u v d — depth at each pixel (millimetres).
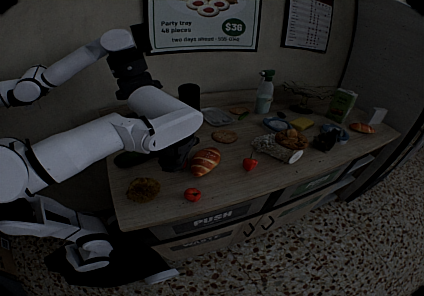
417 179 1577
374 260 902
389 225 1150
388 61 705
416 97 653
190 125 300
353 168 904
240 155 610
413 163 1826
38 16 300
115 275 781
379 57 744
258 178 530
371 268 847
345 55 942
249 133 714
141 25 340
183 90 308
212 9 534
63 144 198
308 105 966
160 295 807
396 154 893
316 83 1056
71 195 1016
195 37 618
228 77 833
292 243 1141
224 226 661
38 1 229
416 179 1579
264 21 644
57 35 412
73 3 331
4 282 340
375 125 835
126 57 377
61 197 994
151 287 853
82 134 217
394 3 324
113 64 388
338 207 1378
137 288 833
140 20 500
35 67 343
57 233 479
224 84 856
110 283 727
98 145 227
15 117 554
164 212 433
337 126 726
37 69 332
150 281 772
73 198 1042
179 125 276
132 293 793
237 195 481
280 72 905
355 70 947
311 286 830
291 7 590
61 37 427
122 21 478
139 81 457
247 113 769
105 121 238
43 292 585
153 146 272
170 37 586
